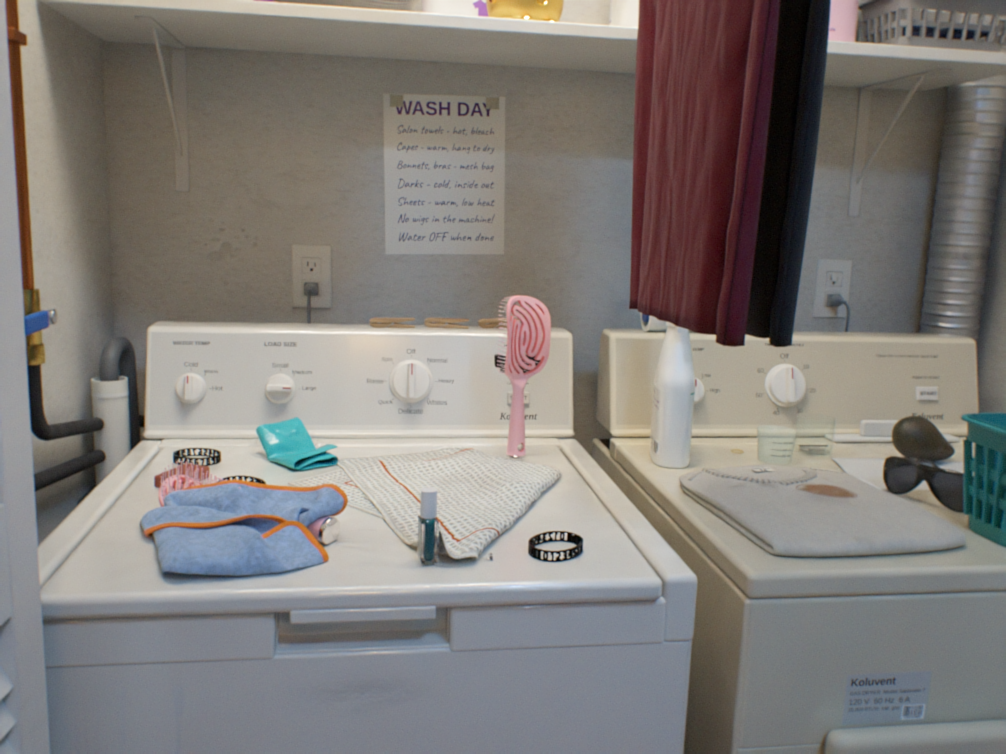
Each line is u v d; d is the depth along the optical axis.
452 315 1.632
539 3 1.312
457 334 1.438
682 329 1.259
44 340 1.217
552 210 1.624
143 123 1.496
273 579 0.861
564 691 0.913
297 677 0.867
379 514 1.045
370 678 0.879
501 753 0.915
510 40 1.330
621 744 0.934
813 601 0.938
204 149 1.518
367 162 1.561
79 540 0.959
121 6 1.190
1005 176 1.655
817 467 1.327
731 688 0.963
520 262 1.633
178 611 0.826
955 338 1.578
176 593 0.826
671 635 0.917
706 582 1.036
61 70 1.275
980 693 0.990
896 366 1.550
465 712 0.901
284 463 1.219
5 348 0.645
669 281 0.947
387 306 1.612
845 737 0.942
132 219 1.521
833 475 1.230
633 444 1.427
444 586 0.864
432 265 1.610
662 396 1.283
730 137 0.821
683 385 1.269
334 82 1.529
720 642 0.994
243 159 1.530
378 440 1.391
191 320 1.565
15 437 0.663
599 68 1.556
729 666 0.969
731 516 1.058
